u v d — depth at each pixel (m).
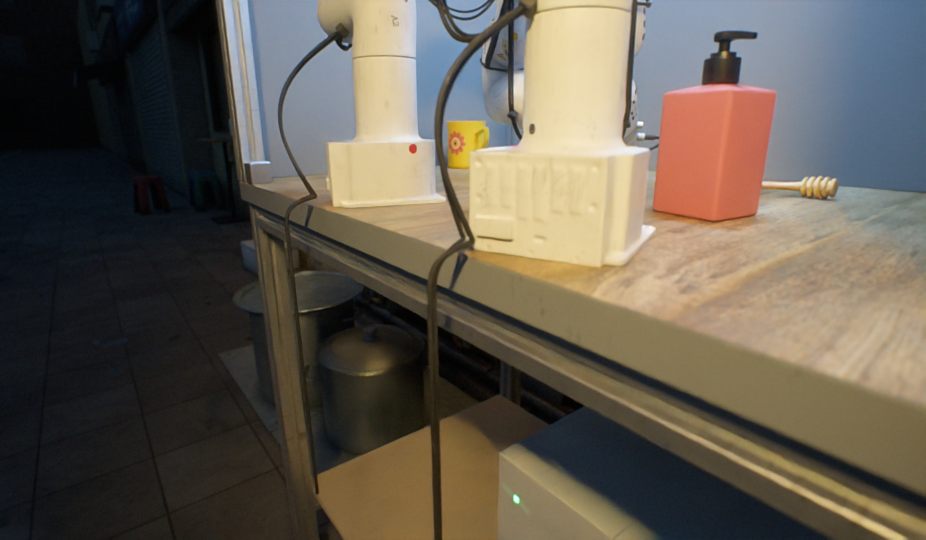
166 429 1.668
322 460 1.505
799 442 0.211
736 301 0.267
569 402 1.819
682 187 0.499
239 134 0.830
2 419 1.729
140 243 4.373
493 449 1.198
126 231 4.891
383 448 1.205
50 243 4.412
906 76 0.660
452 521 0.979
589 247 0.330
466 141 1.033
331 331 1.761
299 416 1.004
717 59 0.469
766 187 0.661
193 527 1.256
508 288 0.334
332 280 2.001
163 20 5.954
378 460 1.161
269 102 0.885
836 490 0.211
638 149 0.377
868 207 0.555
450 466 1.139
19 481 1.422
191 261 3.767
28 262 3.785
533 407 1.679
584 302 0.282
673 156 0.503
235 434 1.641
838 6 0.704
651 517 0.610
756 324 0.236
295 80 0.905
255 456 1.531
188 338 2.392
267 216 0.809
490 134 1.222
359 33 0.564
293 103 0.912
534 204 0.343
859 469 0.194
